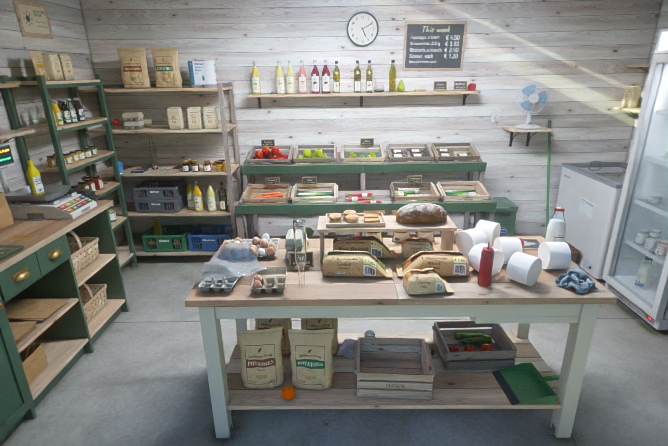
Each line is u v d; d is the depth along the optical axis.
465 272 1.965
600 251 3.516
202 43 3.794
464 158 3.737
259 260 2.203
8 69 2.888
